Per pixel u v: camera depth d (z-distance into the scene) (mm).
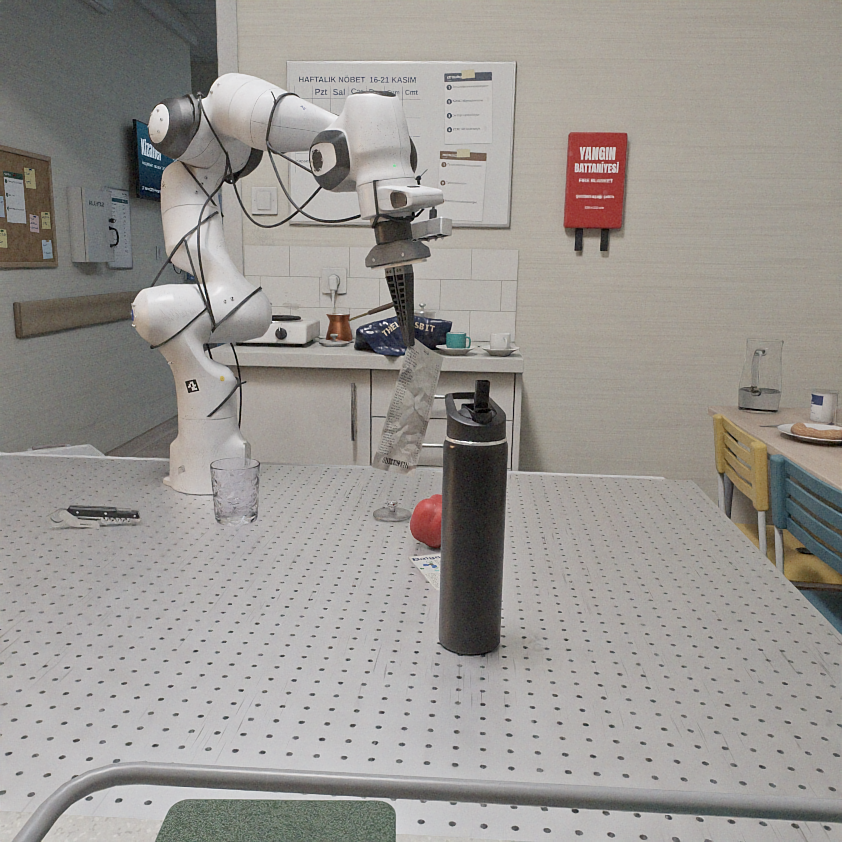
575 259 2563
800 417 2262
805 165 2464
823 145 2450
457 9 2436
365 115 1116
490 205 2531
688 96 2445
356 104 1122
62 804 218
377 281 2609
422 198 1103
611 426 2664
